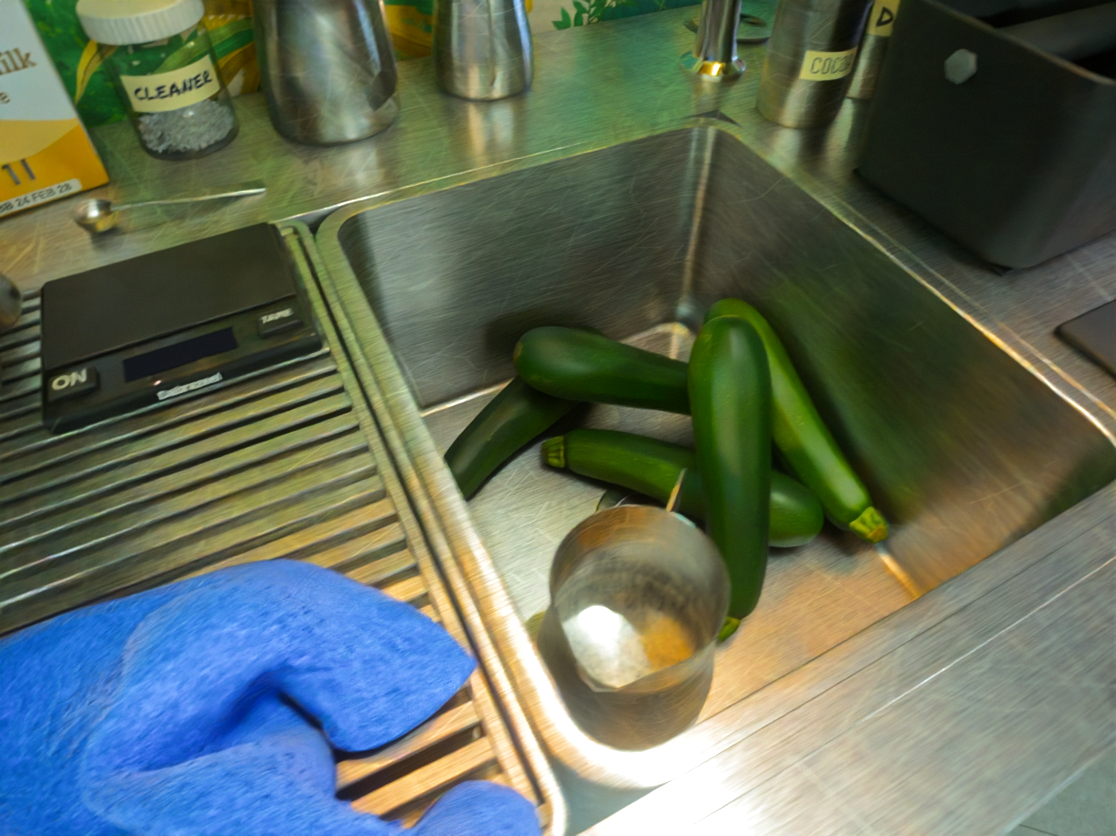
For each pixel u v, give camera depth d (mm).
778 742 225
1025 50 318
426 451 300
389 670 231
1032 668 242
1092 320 351
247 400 378
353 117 452
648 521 363
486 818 186
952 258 393
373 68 445
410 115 492
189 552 270
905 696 236
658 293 596
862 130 486
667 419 559
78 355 314
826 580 469
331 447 303
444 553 269
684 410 519
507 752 224
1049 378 331
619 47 570
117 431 308
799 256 461
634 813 211
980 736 227
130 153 460
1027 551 270
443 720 231
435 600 258
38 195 415
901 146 401
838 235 422
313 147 464
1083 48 365
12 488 288
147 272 353
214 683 190
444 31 476
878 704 232
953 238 396
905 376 412
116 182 437
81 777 168
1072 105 309
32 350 340
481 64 483
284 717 222
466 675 236
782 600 460
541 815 213
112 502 284
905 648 245
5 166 395
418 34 563
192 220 410
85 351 316
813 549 484
